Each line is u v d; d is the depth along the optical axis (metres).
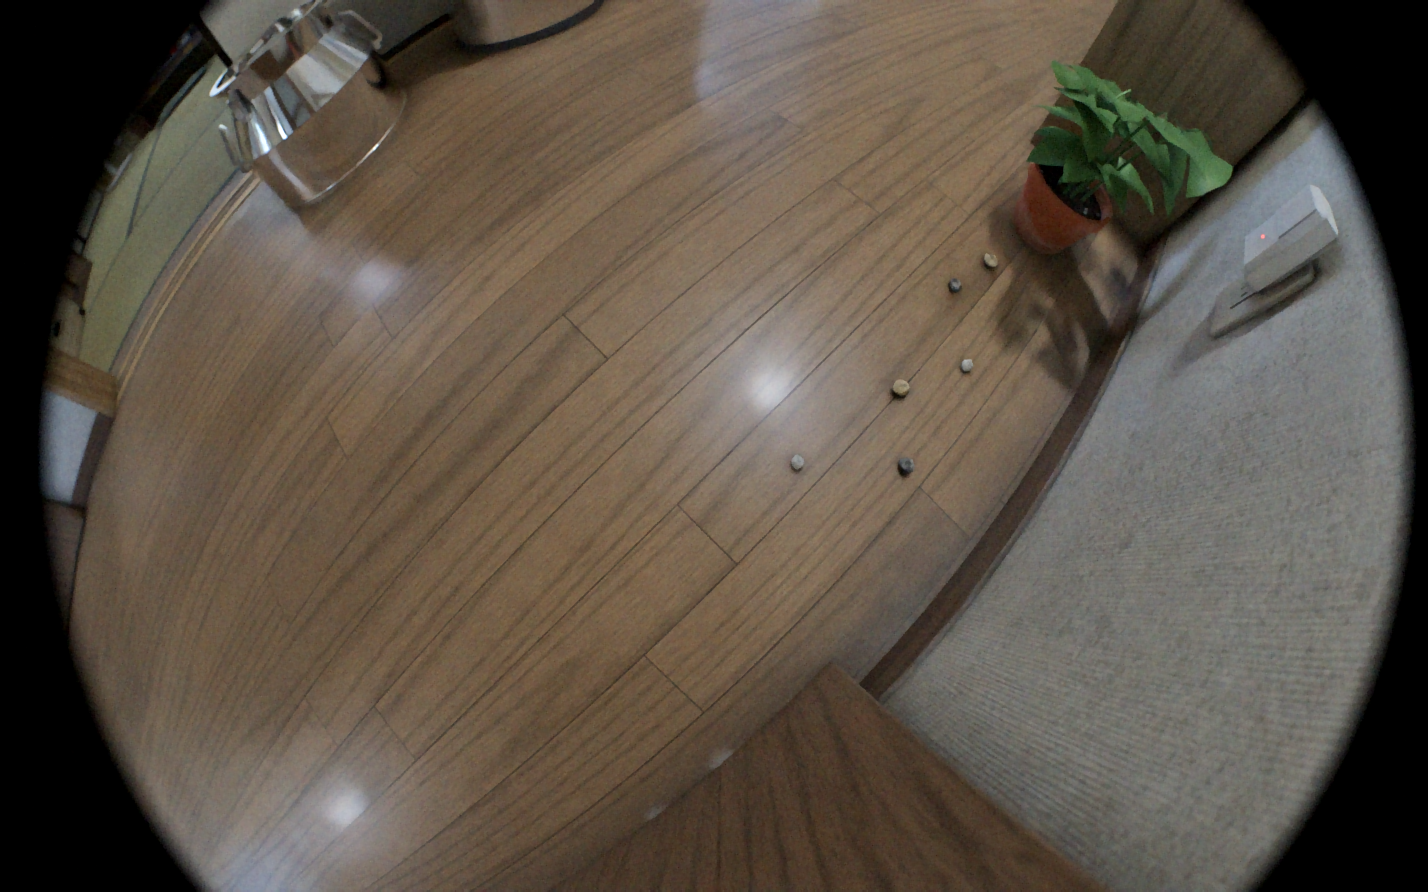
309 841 0.322
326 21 0.323
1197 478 0.190
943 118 0.556
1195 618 0.135
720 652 0.405
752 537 0.428
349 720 0.373
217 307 0.492
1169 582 0.167
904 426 0.451
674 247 0.492
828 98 0.555
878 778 0.192
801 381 0.459
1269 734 0.062
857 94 0.560
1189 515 0.181
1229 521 0.146
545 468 0.439
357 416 0.449
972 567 0.394
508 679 0.395
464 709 0.386
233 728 0.349
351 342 0.469
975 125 0.556
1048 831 0.122
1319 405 0.105
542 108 0.551
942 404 0.457
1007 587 0.325
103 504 0.403
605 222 0.499
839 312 0.476
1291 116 0.158
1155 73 0.297
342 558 0.414
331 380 0.459
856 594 0.417
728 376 0.460
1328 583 0.068
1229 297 0.229
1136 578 0.195
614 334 0.469
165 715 0.328
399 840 0.342
